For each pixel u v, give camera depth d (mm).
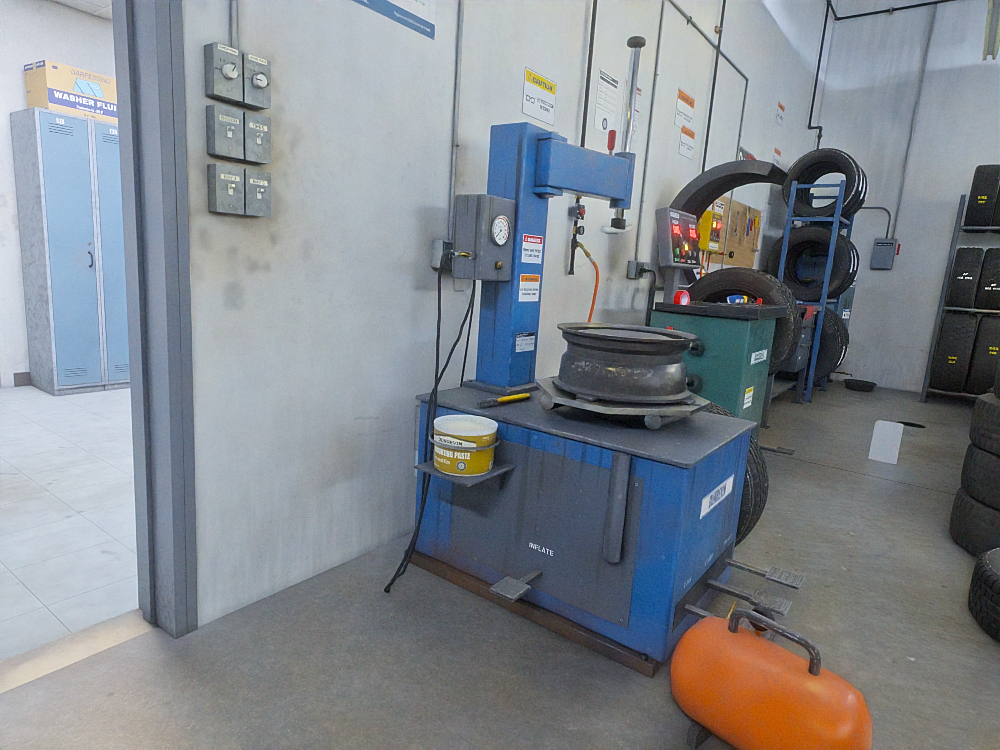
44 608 1786
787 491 3207
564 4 2682
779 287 3383
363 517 2196
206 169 1557
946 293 6206
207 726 1389
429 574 2113
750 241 5539
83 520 2348
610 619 1726
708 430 1878
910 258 6560
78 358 4165
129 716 1405
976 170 5696
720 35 4092
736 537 2145
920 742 1494
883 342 6783
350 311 1999
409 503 2384
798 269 6366
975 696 1680
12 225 4135
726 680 1326
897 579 2319
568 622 1814
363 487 2172
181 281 1539
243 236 1663
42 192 3864
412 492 2388
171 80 1449
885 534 2736
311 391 1925
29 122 3844
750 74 4825
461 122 2278
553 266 2953
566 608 1816
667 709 1539
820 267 6424
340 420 2038
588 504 1730
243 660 1615
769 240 6111
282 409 1850
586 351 1835
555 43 2675
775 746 1233
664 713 1525
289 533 1945
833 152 5415
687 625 1778
